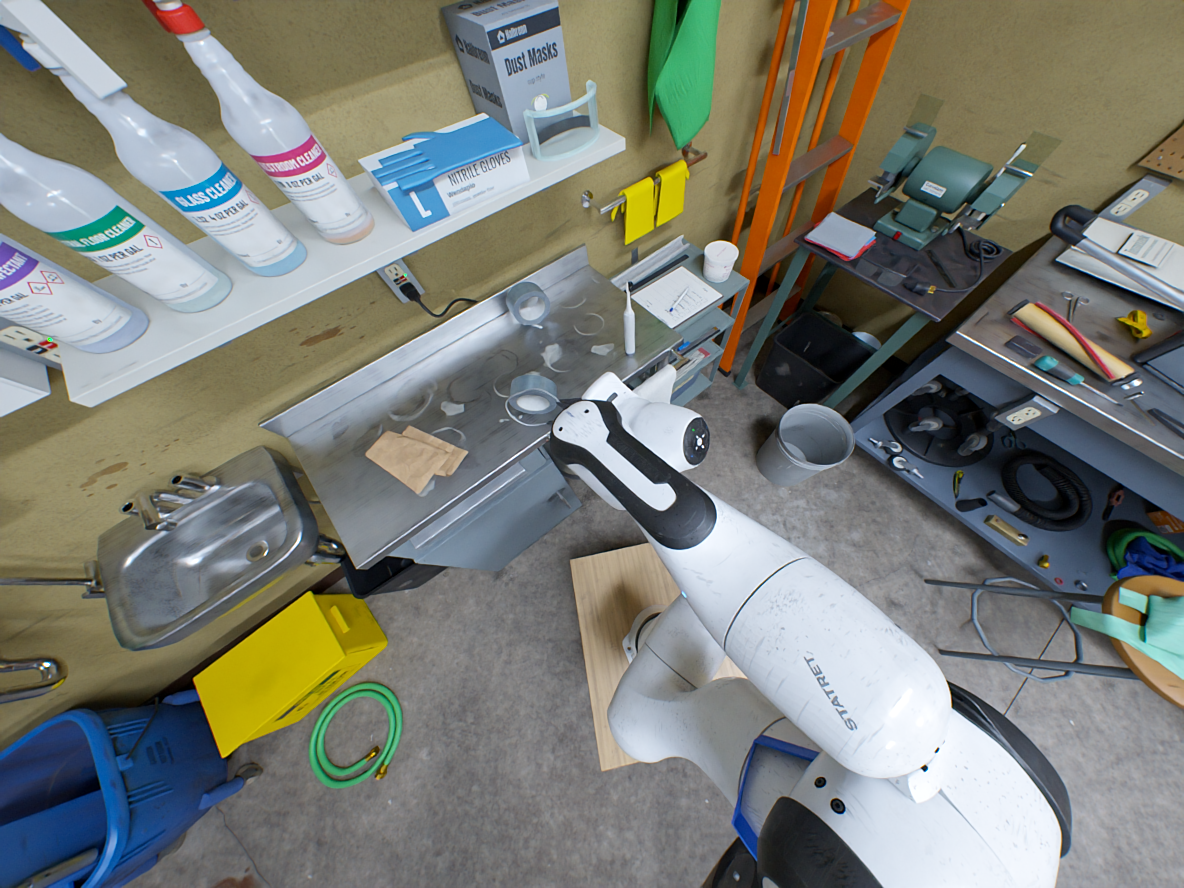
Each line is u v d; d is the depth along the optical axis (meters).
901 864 0.175
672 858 1.142
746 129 1.209
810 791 0.217
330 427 0.874
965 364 1.010
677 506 0.282
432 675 1.381
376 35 0.547
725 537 0.272
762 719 0.343
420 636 1.442
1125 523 1.366
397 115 0.625
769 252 1.465
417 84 0.614
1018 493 1.390
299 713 1.283
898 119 1.283
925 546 1.538
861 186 1.497
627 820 1.184
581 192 0.970
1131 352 0.903
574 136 0.631
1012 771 0.207
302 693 1.189
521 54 0.576
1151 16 0.846
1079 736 1.245
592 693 0.775
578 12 0.687
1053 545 1.339
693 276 1.263
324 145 0.593
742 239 1.722
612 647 0.812
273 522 0.916
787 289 1.294
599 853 1.152
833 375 1.760
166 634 0.699
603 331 0.984
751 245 1.339
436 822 1.196
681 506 0.281
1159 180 0.963
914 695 0.184
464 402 0.894
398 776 1.251
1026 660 1.086
